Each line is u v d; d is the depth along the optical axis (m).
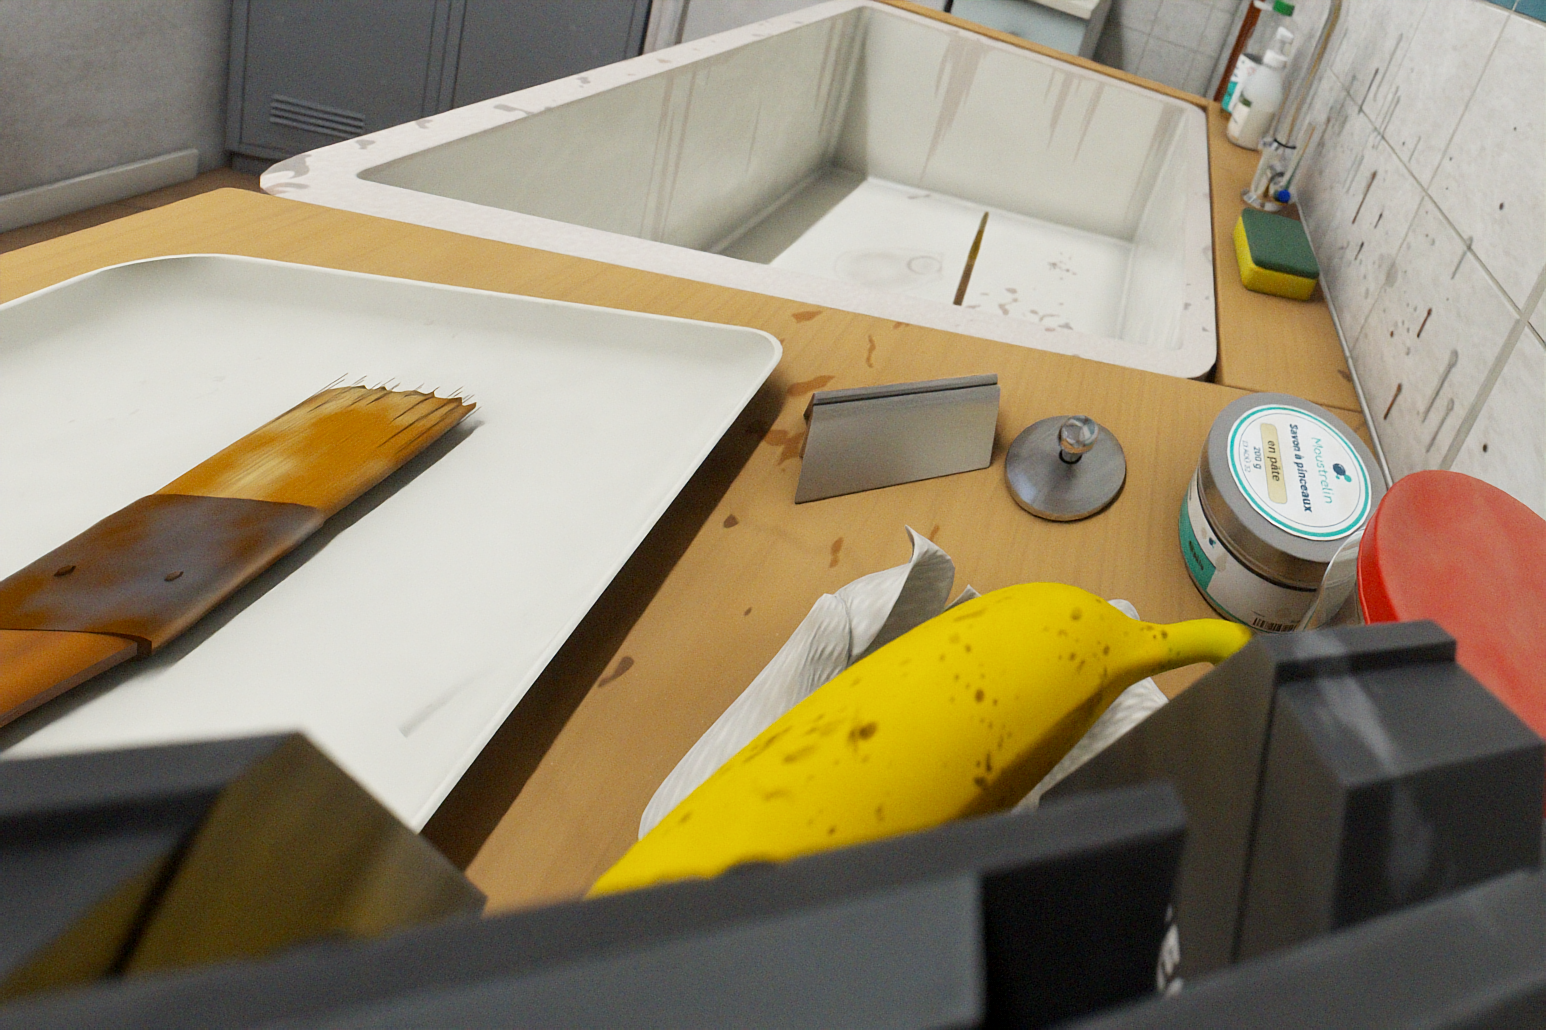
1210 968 0.062
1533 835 0.062
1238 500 0.289
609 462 0.249
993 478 0.306
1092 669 0.111
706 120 0.598
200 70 1.151
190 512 0.186
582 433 0.255
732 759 0.093
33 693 0.153
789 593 0.236
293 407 0.218
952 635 0.106
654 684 0.201
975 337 0.383
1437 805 0.058
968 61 0.887
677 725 0.195
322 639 0.182
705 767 0.163
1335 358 0.506
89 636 0.161
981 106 0.906
